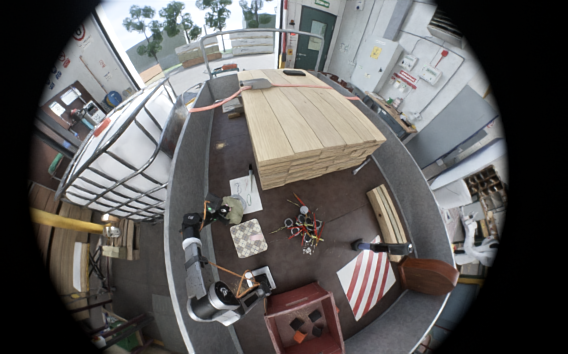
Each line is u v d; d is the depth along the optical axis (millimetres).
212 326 230
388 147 651
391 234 452
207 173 723
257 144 377
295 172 528
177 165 431
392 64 719
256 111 474
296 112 476
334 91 664
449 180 355
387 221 494
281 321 326
